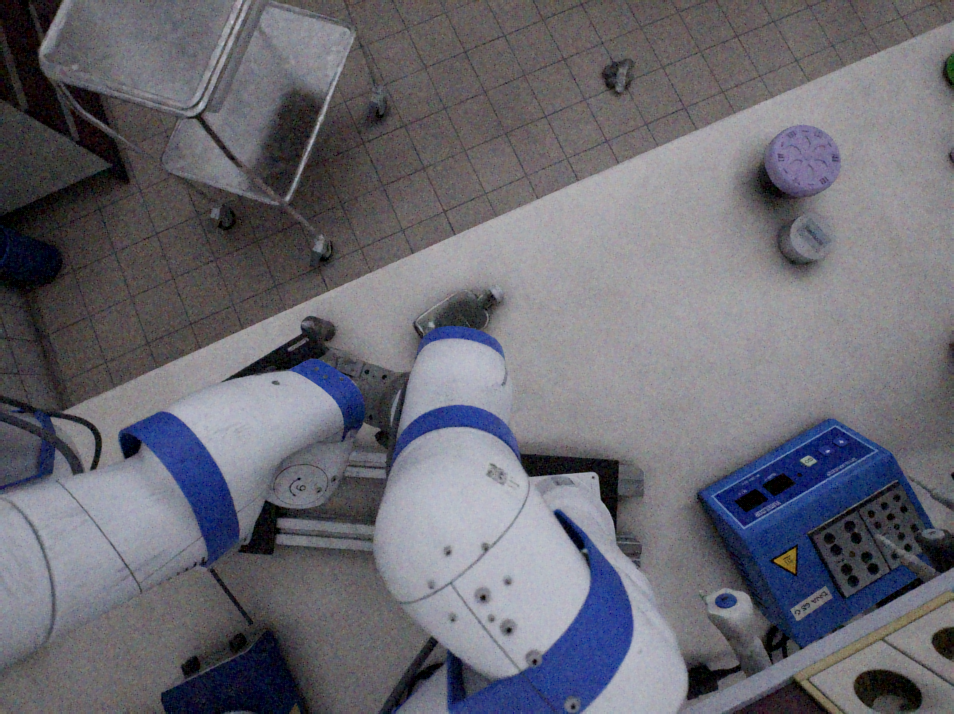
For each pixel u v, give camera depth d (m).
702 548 0.641
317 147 1.649
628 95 1.673
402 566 0.150
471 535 0.147
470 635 0.144
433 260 0.684
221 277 1.598
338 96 1.669
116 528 0.203
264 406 0.270
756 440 0.657
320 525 0.604
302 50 1.281
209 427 0.239
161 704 0.617
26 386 1.449
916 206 0.695
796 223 0.660
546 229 0.689
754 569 0.568
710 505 0.611
